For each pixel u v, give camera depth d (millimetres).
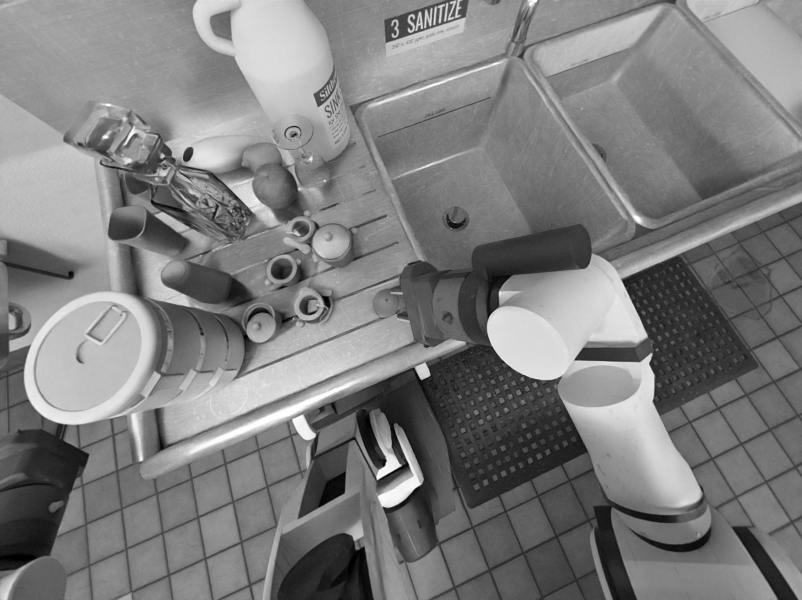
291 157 618
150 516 1194
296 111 477
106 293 336
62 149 601
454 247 875
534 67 671
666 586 218
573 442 1231
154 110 570
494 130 870
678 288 1393
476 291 271
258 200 592
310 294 495
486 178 937
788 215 1491
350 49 608
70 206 726
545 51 703
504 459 1214
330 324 521
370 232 568
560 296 209
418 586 1113
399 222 572
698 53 699
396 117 712
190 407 488
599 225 630
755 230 1472
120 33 452
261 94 456
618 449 226
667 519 217
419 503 903
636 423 218
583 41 721
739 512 1155
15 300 960
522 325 206
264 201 533
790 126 613
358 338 513
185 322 381
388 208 581
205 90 572
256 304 486
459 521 1166
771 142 640
